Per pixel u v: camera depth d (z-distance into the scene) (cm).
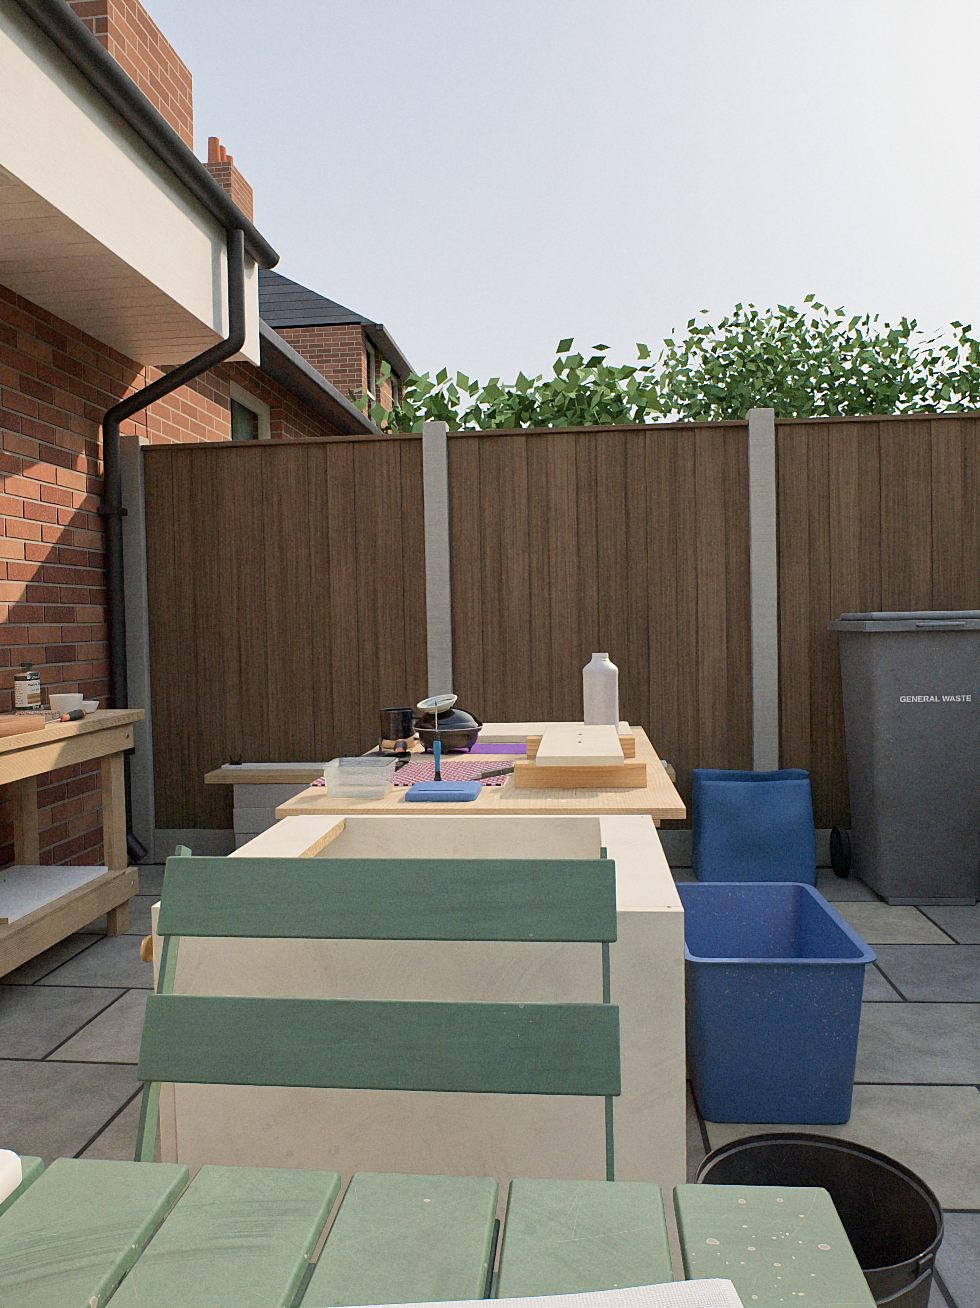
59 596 365.0
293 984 104.5
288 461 408.3
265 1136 105.5
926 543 384.2
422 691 406.9
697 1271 44.5
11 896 282.4
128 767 399.9
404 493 404.8
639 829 139.5
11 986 276.3
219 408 531.8
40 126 256.3
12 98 243.3
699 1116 197.0
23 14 248.2
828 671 389.8
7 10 241.0
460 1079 78.7
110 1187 52.1
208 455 411.7
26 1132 194.8
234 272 385.4
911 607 385.6
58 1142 190.9
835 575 387.1
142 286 336.1
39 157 255.8
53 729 273.0
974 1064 215.8
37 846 329.6
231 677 415.2
